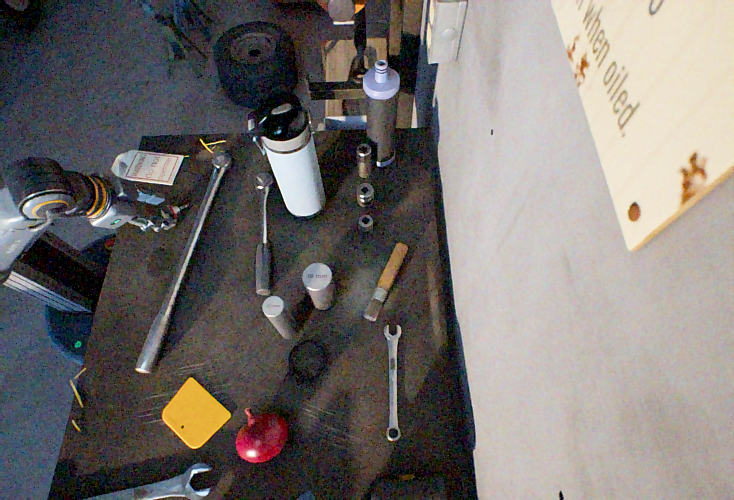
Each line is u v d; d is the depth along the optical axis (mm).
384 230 827
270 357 727
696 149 183
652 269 222
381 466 653
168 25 2066
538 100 365
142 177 888
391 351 723
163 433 679
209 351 734
